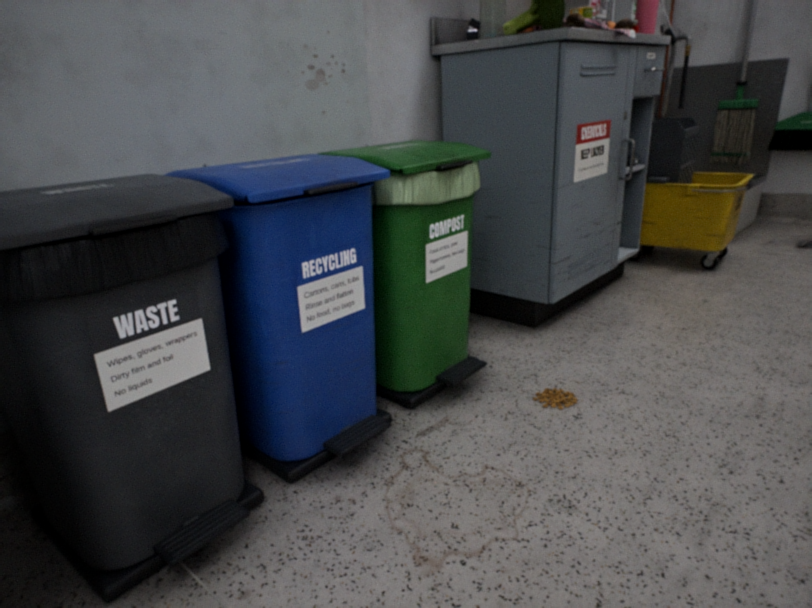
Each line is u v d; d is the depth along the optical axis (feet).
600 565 3.104
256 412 3.936
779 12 9.440
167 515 3.211
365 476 3.925
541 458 4.018
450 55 5.911
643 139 7.203
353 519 3.531
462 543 3.298
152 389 2.957
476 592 2.974
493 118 5.783
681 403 4.622
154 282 2.846
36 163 3.583
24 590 3.171
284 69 4.750
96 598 3.084
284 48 4.713
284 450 3.917
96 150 3.816
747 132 9.953
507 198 5.942
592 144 5.888
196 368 3.129
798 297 6.708
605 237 6.622
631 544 3.235
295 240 3.445
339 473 3.972
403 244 4.291
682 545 3.215
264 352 3.631
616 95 6.078
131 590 3.118
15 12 3.372
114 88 3.826
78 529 3.034
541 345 5.802
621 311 6.572
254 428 4.042
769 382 4.879
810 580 2.970
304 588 3.056
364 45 5.335
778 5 9.424
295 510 3.638
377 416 4.471
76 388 2.694
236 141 4.551
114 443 2.878
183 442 3.182
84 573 3.151
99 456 2.850
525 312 6.246
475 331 6.233
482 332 6.197
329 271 3.693
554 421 4.457
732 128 10.062
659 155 7.774
